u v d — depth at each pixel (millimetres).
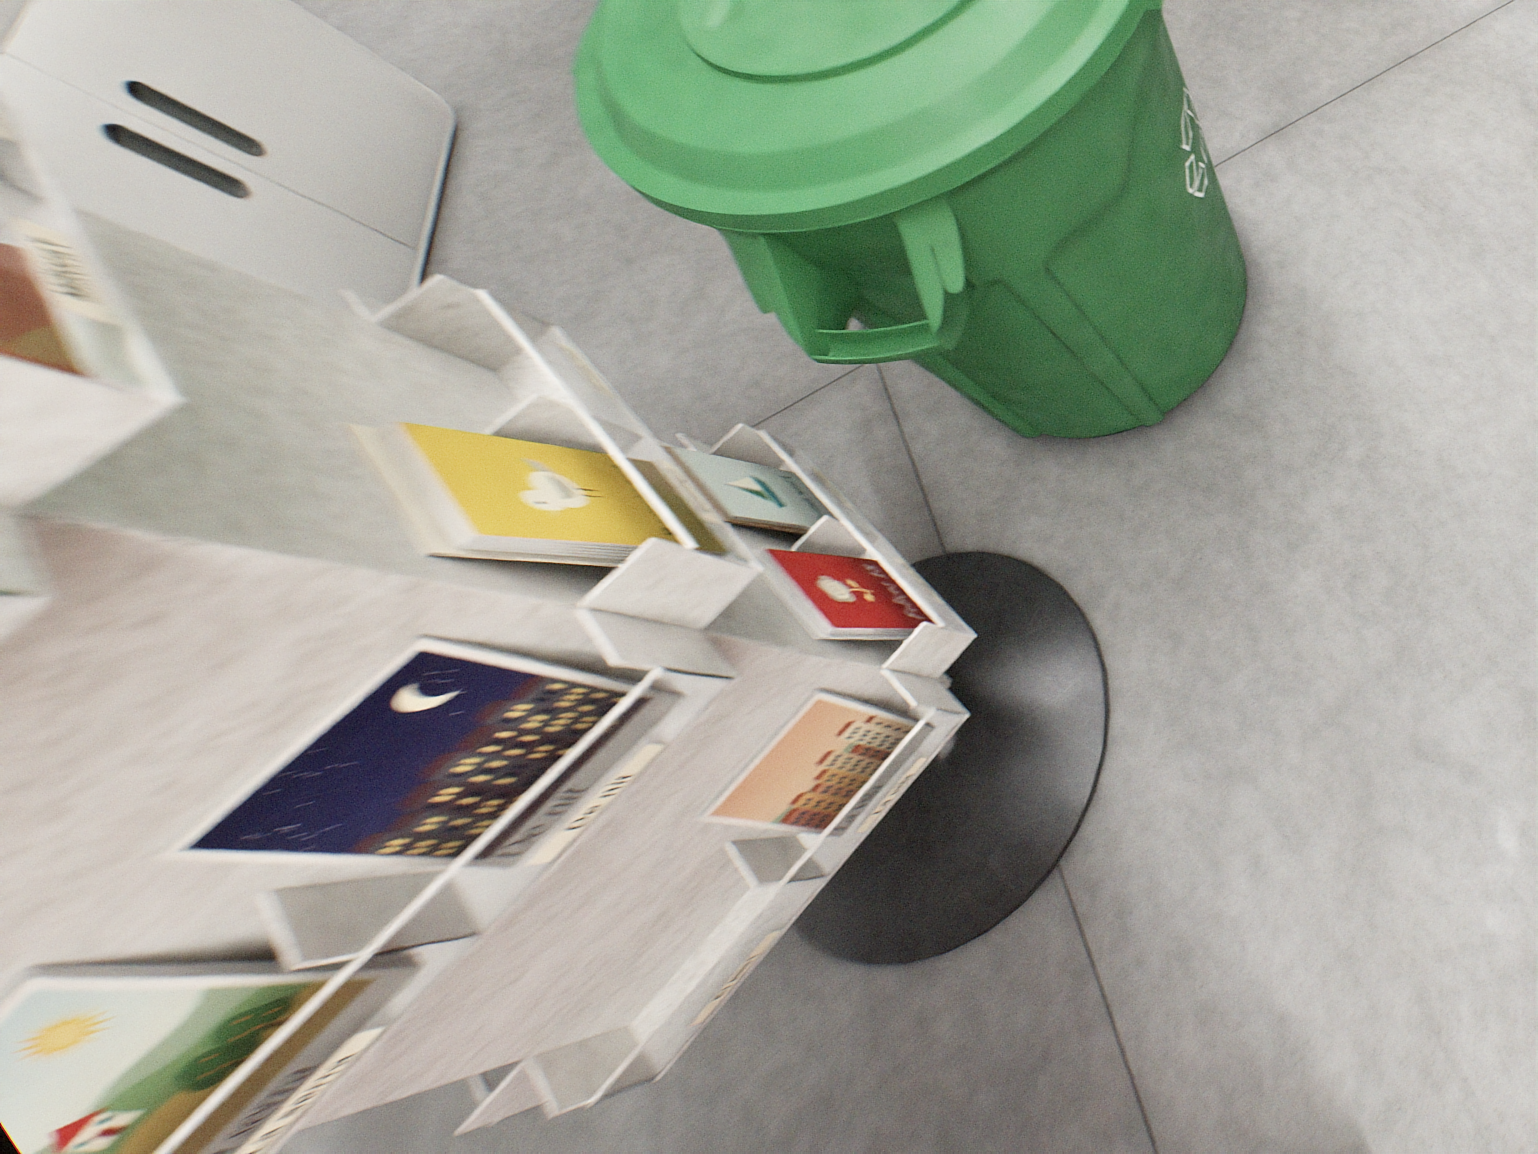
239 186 1487
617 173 793
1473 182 1536
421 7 2163
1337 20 1770
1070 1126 977
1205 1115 967
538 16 2096
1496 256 1458
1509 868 1042
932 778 1130
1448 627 1183
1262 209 1562
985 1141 980
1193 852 1088
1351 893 1048
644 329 1596
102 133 1342
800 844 762
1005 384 1167
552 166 1836
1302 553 1255
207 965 429
